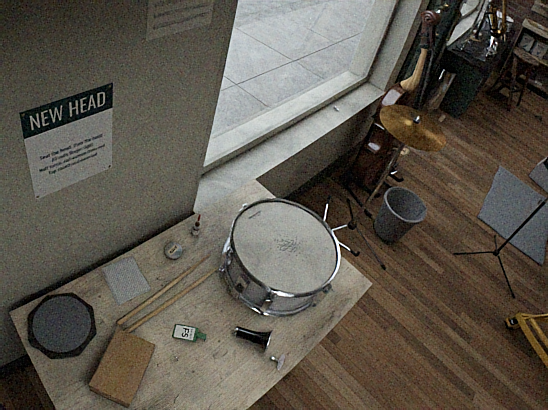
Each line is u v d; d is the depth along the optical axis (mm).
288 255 1135
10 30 712
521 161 2717
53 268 1226
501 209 2274
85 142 989
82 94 897
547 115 3348
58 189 1026
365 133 2716
